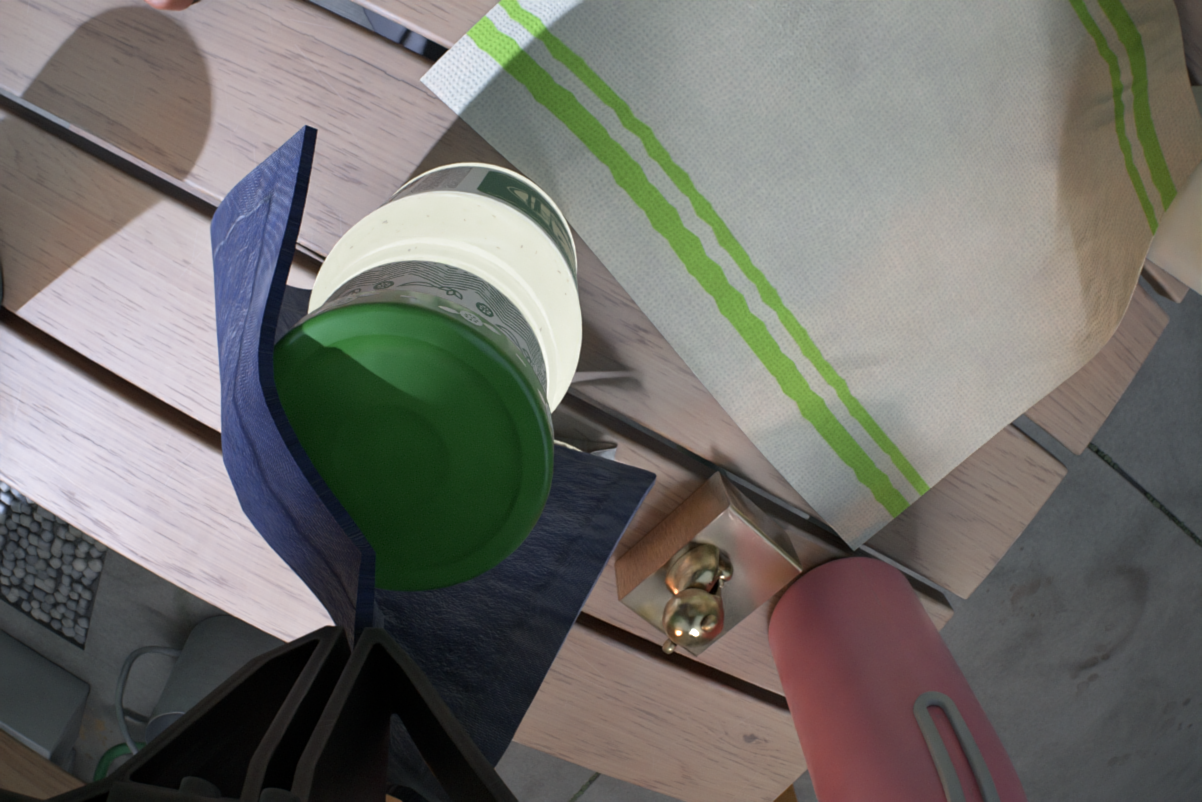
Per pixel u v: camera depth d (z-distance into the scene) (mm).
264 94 271
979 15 256
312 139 151
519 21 264
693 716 390
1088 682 1390
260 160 281
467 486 155
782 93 274
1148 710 1450
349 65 269
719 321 309
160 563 349
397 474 154
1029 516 351
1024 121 278
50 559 1217
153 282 297
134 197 283
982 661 1341
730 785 413
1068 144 274
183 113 272
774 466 334
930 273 301
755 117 278
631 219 293
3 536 1202
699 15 264
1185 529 1251
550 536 224
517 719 154
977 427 329
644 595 323
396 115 277
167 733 97
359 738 105
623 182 287
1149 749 1512
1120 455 1180
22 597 1248
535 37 266
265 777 83
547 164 284
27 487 333
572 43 268
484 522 158
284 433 135
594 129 280
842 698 281
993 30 260
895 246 294
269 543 153
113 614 1257
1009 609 1295
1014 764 1474
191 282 298
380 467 153
